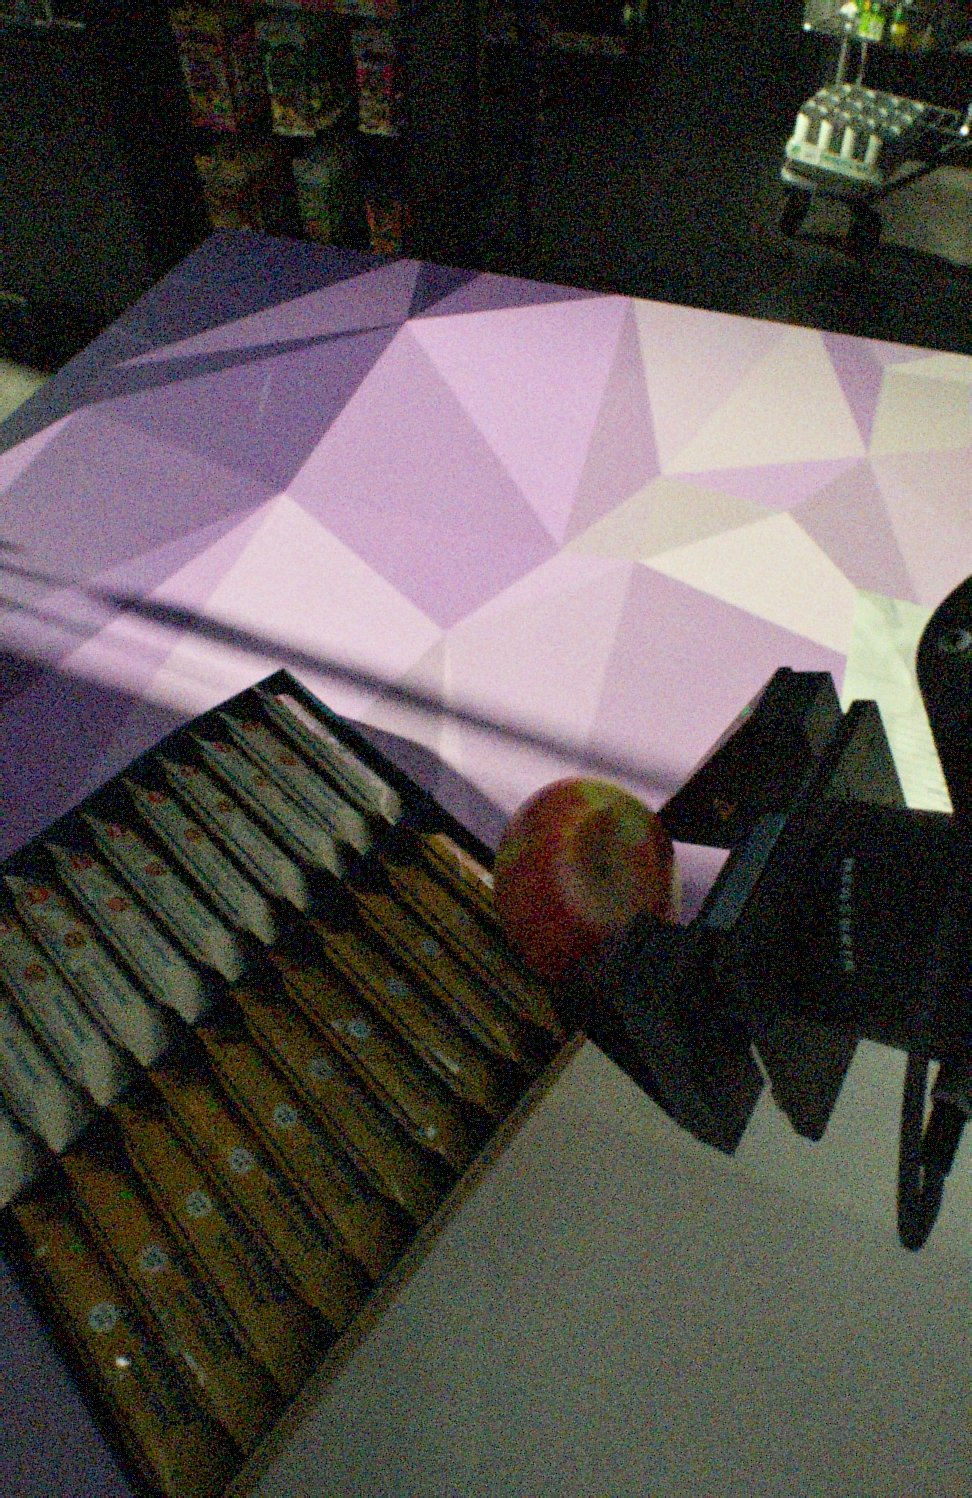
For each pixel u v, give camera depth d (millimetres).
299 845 449
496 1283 363
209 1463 312
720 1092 259
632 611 601
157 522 664
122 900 432
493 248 2344
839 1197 381
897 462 700
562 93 3376
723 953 239
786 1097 250
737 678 563
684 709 548
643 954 250
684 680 562
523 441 723
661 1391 340
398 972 416
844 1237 371
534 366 793
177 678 568
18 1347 351
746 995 229
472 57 1830
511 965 408
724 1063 260
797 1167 388
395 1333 352
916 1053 206
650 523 657
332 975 418
